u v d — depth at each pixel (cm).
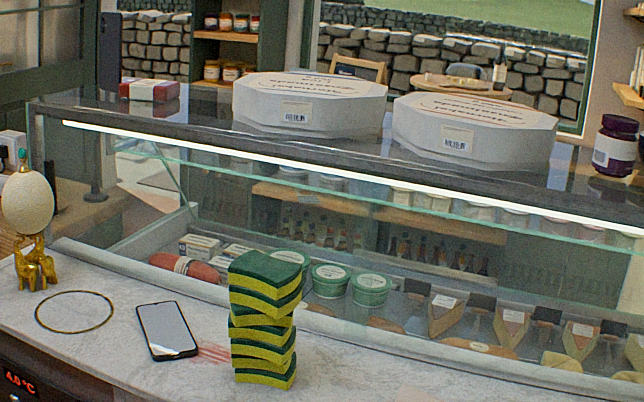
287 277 79.5
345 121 94.2
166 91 109.5
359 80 110.6
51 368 91.2
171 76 613.4
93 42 348.3
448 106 93.8
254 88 94.9
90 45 346.4
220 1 309.6
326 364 92.7
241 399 82.3
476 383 90.2
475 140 83.8
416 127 88.5
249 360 84.9
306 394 85.0
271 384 85.8
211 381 85.4
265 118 93.5
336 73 289.3
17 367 94.8
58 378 91.3
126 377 83.3
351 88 101.4
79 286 106.5
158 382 83.4
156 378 84.2
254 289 80.5
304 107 92.0
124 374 83.9
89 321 95.9
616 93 258.4
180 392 82.0
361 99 94.7
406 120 91.6
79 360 85.3
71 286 106.1
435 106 92.7
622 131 83.2
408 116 90.9
